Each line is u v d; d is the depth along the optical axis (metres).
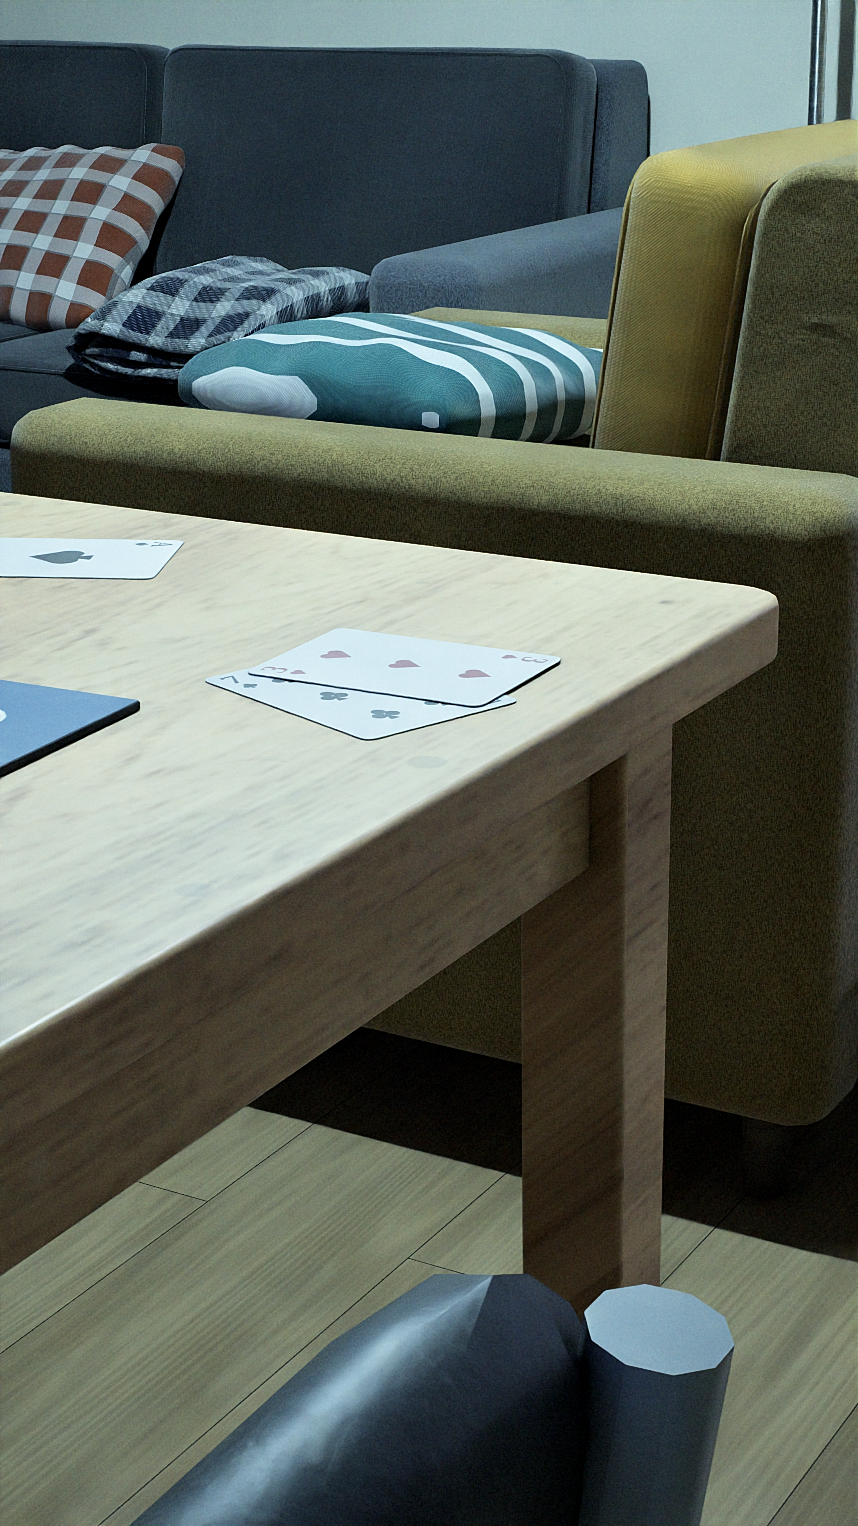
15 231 3.824
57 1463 1.704
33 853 0.676
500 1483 0.287
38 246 3.798
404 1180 2.086
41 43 4.022
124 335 3.348
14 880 0.657
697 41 3.751
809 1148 2.135
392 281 3.114
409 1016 2.100
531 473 1.912
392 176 3.715
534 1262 0.995
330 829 0.692
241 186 3.849
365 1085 2.258
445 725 0.782
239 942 0.637
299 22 4.080
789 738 1.851
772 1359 1.821
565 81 3.574
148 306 3.381
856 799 1.888
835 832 1.874
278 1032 0.750
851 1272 1.938
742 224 1.906
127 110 3.940
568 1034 0.954
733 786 1.886
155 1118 0.699
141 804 0.713
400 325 2.328
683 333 1.946
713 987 1.943
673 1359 0.307
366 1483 0.269
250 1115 2.203
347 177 3.753
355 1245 1.984
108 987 0.592
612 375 1.991
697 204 1.912
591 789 0.917
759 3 3.687
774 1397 1.774
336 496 1.991
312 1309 1.892
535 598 0.930
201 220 3.896
